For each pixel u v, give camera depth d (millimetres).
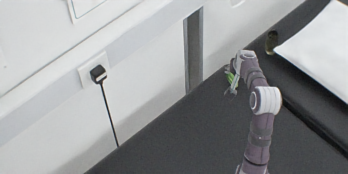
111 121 1558
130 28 1387
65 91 1363
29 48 1252
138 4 1420
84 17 1307
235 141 1603
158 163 1574
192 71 1872
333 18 1733
